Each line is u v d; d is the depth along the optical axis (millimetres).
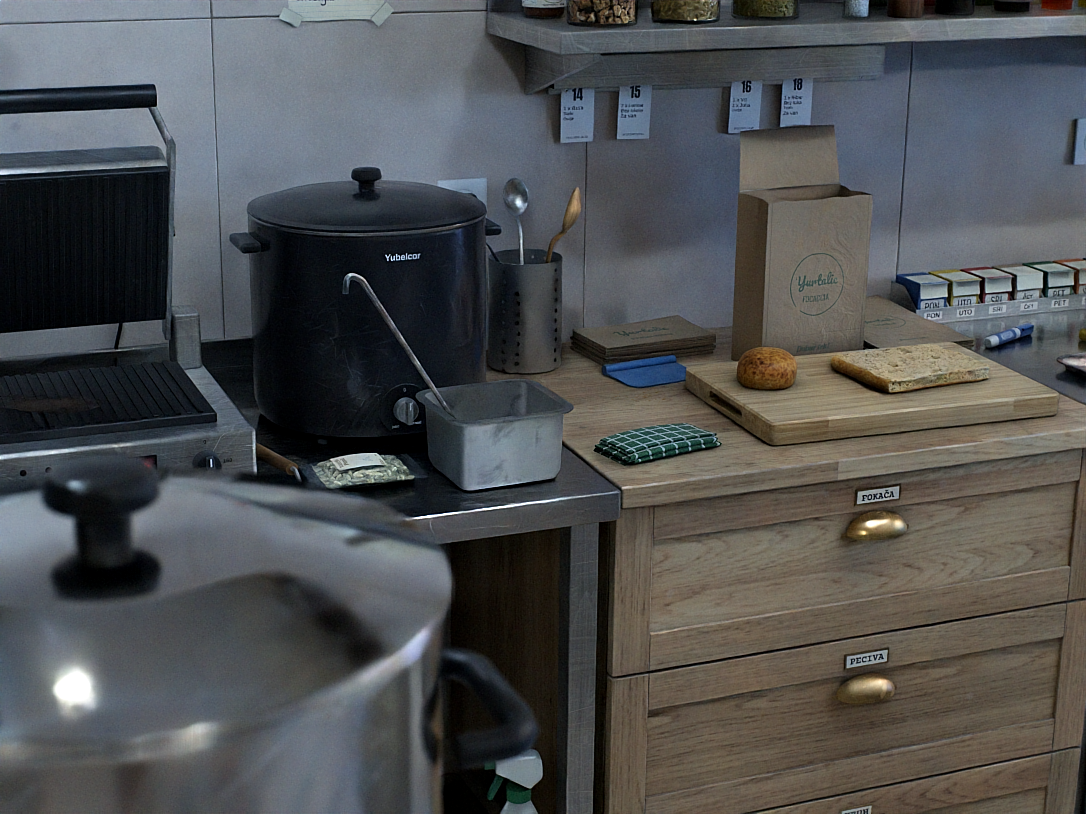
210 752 597
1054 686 2821
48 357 2756
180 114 2749
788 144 2939
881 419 2617
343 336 2503
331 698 614
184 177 2777
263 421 2658
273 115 2801
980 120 3273
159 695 598
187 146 2766
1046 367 2966
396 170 2898
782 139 2933
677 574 2509
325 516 738
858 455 2541
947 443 2594
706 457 2526
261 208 2571
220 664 616
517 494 2379
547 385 2843
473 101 2913
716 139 3090
